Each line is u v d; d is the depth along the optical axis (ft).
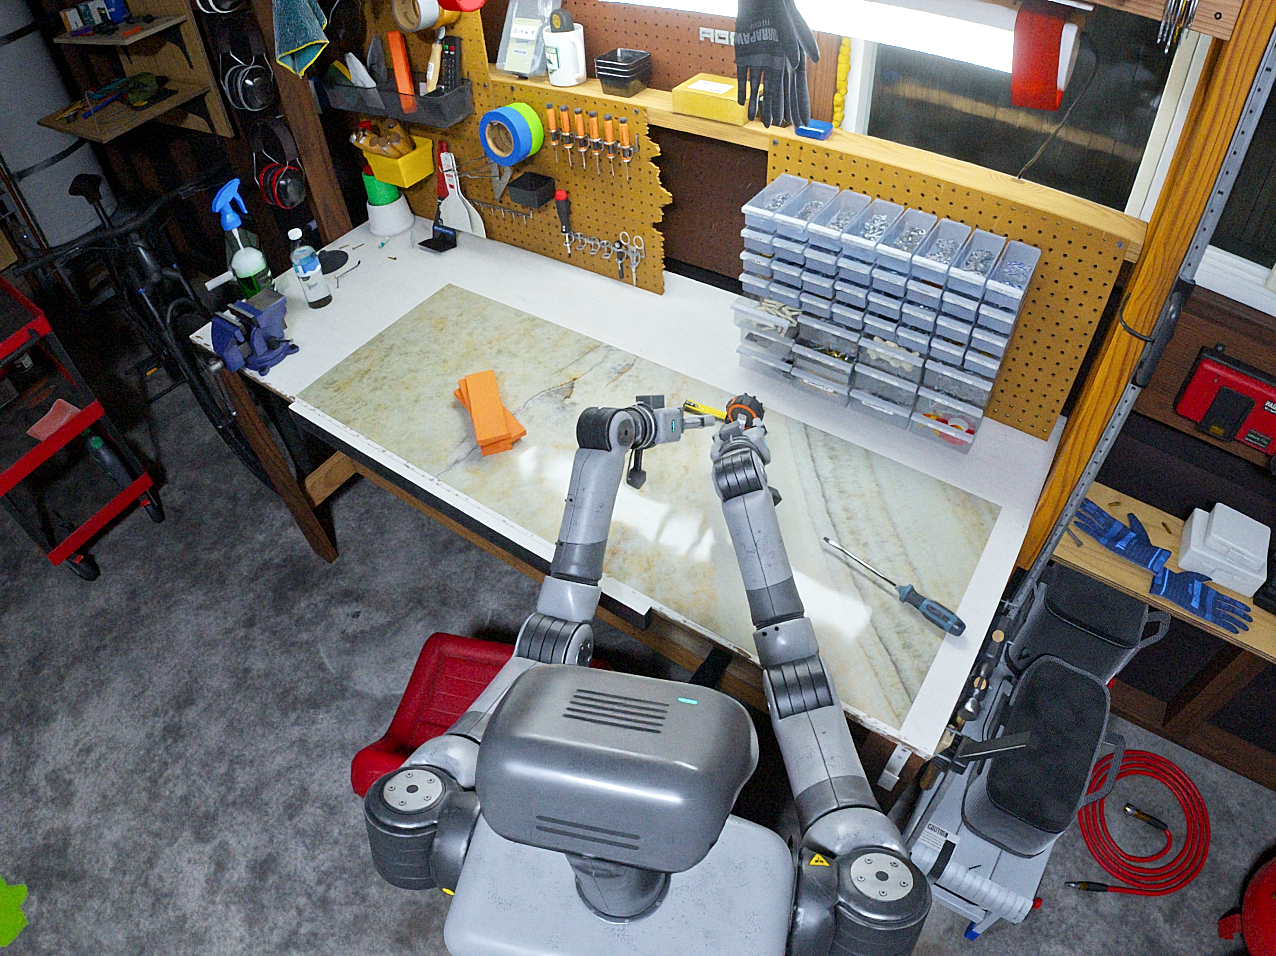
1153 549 4.277
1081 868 5.285
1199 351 3.754
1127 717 6.066
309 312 5.725
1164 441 4.615
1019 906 4.359
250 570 7.692
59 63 10.201
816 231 3.849
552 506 4.250
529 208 5.784
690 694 1.634
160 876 5.478
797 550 3.971
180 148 9.893
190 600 7.442
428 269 6.033
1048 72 2.685
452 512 4.362
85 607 7.396
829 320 4.445
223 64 8.101
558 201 5.393
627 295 5.621
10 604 7.430
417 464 4.520
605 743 1.431
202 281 11.886
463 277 5.915
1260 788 5.492
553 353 5.181
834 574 3.857
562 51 4.671
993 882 4.478
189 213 11.550
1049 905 5.124
